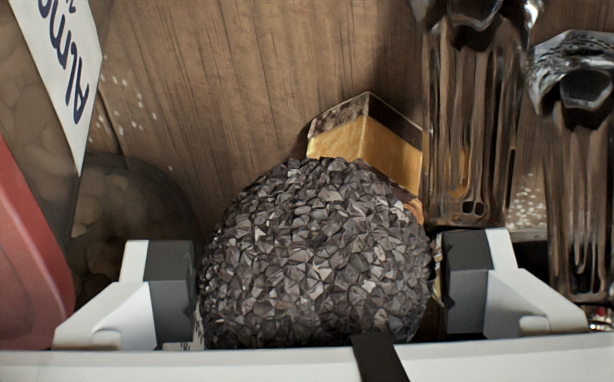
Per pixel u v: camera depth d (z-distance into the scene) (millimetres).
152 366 206
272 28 413
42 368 206
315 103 445
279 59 426
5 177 279
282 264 237
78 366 207
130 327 240
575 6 380
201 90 448
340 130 432
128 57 438
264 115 456
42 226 305
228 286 243
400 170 428
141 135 480
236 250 244
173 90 451
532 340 209
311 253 236
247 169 489
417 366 203
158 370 205
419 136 444
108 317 232
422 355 206
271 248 240
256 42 420
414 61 416
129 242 255
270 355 209
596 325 335
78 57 350
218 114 460
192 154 486
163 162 494
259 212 249
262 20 410
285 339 235
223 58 430
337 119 436
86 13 358
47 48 321
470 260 244
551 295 231
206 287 251
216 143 477
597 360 201
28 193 294
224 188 504
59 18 332
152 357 209
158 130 475
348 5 397
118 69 445
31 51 308
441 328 508
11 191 283
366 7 396
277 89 441
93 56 368
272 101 448
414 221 261
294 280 235
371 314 234
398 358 203
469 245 249
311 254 236
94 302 236
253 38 419
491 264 243
